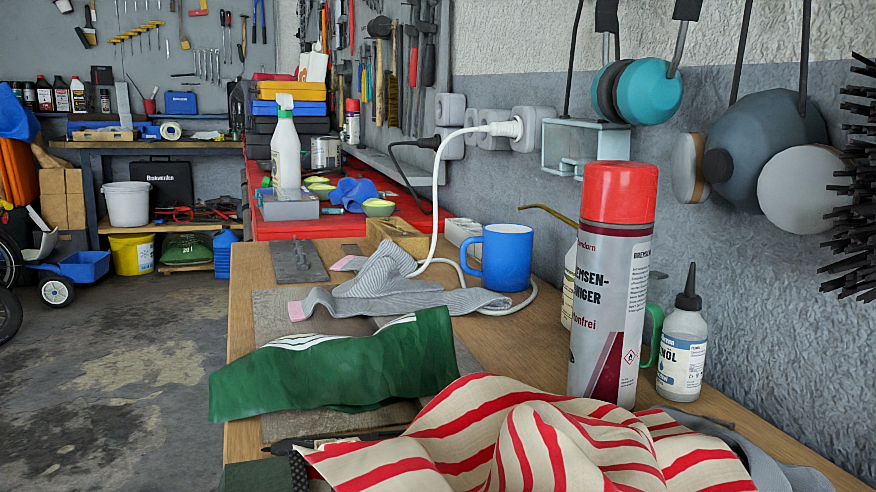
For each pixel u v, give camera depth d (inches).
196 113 175.35
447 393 18.20
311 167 83.75
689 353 24.26
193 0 170.27
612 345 21.88
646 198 20.83
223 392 23.06
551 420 13.90
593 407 18.79
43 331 123.64
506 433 13.49
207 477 78.74
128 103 171.47
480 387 18.15
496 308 34.19
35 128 149.24
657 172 21.02
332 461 10.78
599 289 21.59
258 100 99.10
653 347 26.02
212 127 180.37
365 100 88.34
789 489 16.44
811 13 21.51
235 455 20.59
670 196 29.05
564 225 38.79
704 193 24.48
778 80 22.94
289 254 44.38
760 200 20.96
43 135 168.38
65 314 133.01
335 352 25.10
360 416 23.03
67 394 98.86
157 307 138.70
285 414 23.04
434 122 59.43
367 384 24.21
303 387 24.22
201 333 124.57
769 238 23.69
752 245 24.50
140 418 92.45
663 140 29.33
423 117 62.88
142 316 133.18
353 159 101.73
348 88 101.45
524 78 43.18
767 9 23.25
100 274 142.87
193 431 89.15
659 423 19.94
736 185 22.12
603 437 14.90
